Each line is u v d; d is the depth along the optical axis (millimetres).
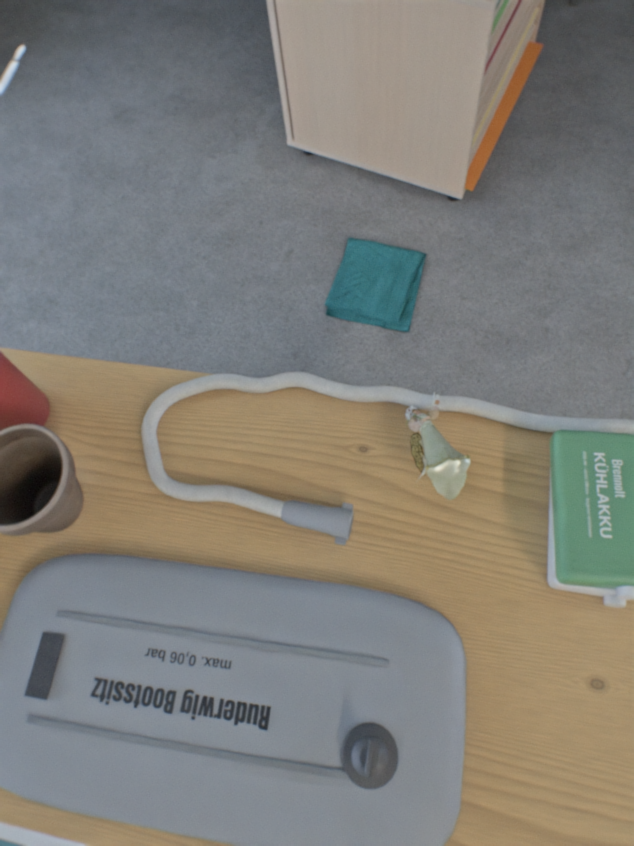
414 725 557
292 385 733
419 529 662
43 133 2092
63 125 2101
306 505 655
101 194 1951
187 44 2233
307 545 664
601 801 548
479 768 566
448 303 1685
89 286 1801
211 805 543
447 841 544
